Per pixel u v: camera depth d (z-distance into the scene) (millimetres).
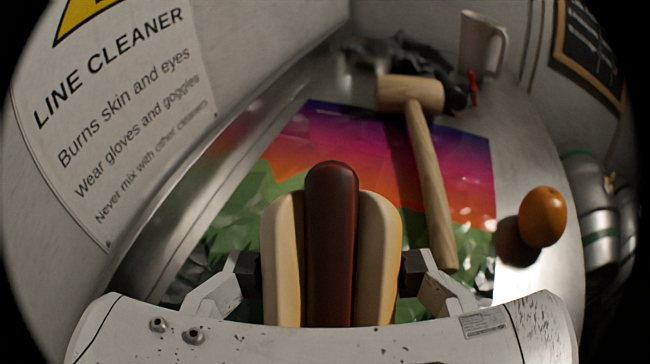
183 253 250
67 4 62
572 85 456
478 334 61
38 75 69
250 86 349
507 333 58
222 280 101
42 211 102
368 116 389
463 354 57
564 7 274
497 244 230
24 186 80
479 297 195
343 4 600
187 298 89
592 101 422
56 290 109
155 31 172
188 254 250
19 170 72
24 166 78
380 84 346
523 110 407
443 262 200
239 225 271
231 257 114
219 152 294
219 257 246
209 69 263
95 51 120
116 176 180
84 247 151
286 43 403
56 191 116
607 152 470
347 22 607
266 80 368
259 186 307
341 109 405
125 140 182
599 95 380
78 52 103
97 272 165
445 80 414
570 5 248
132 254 192
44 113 90
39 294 84
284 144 355
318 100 428
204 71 254
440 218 226
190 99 248
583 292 153
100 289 155
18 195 72
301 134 368
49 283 102
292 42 420
